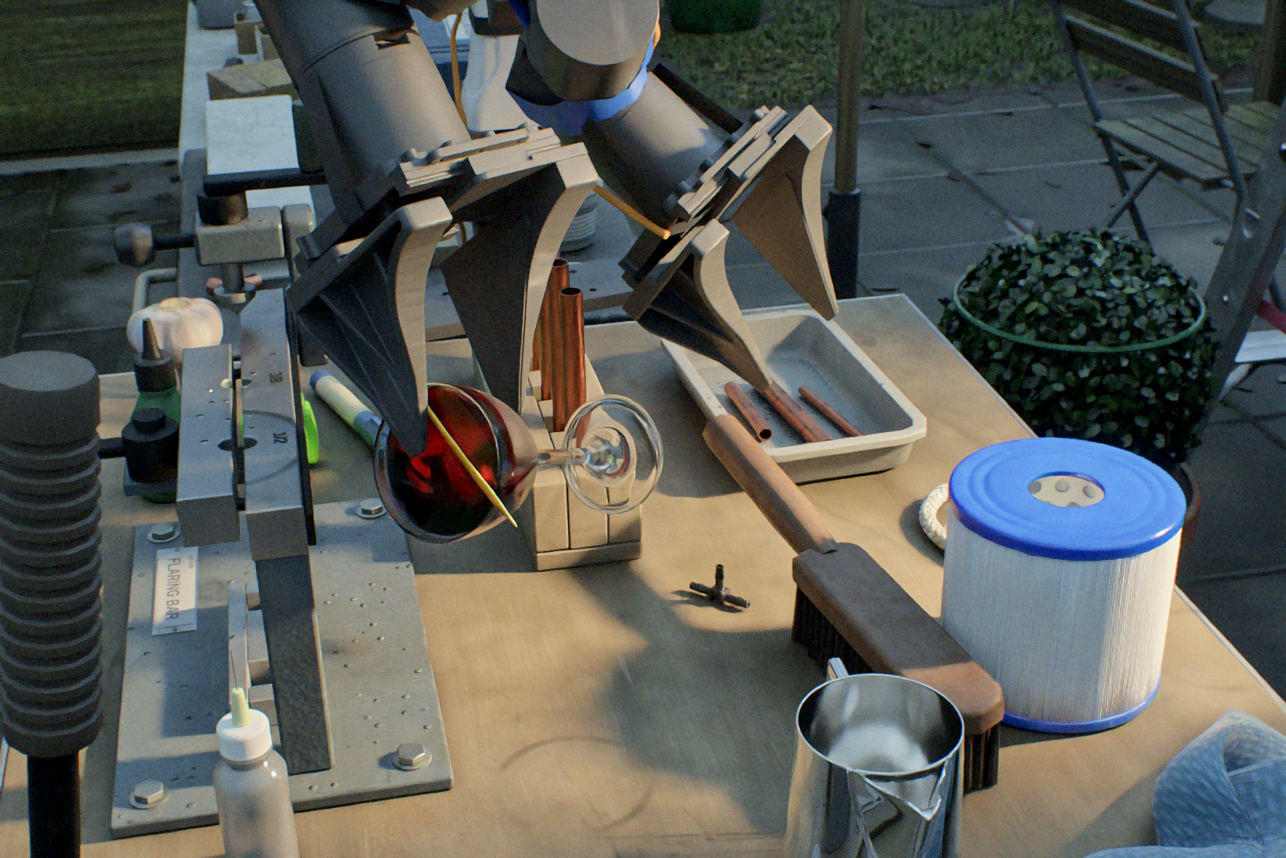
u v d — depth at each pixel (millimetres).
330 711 823
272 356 851
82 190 4185
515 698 844
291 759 776
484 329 765
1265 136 2888
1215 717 820
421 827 760
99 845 753
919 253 3716
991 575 789
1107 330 1982
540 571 948
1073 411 1985
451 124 708
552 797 776
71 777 485
